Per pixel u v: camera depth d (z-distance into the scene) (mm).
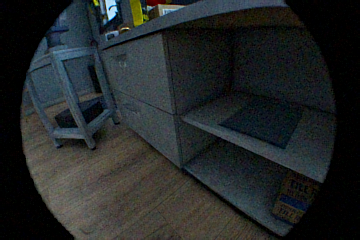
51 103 2072
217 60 540
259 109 461
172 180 658
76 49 769
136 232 461
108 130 1153
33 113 1903
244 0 173
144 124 725
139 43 453
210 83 555
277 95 528
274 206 356
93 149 923
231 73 638
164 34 361
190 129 559
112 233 457
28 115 1852
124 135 1057
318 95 413
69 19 1851
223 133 371
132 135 1046
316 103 427
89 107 980
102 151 908
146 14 461
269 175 503
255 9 191
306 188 339
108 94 1099
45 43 1735
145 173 712
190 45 428
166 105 479
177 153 563
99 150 920
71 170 766
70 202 574
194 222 478
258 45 507
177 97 459
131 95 702
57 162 836
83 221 495
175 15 278
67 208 544
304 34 371
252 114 436
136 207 550
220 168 568
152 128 662
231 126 389
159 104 514
